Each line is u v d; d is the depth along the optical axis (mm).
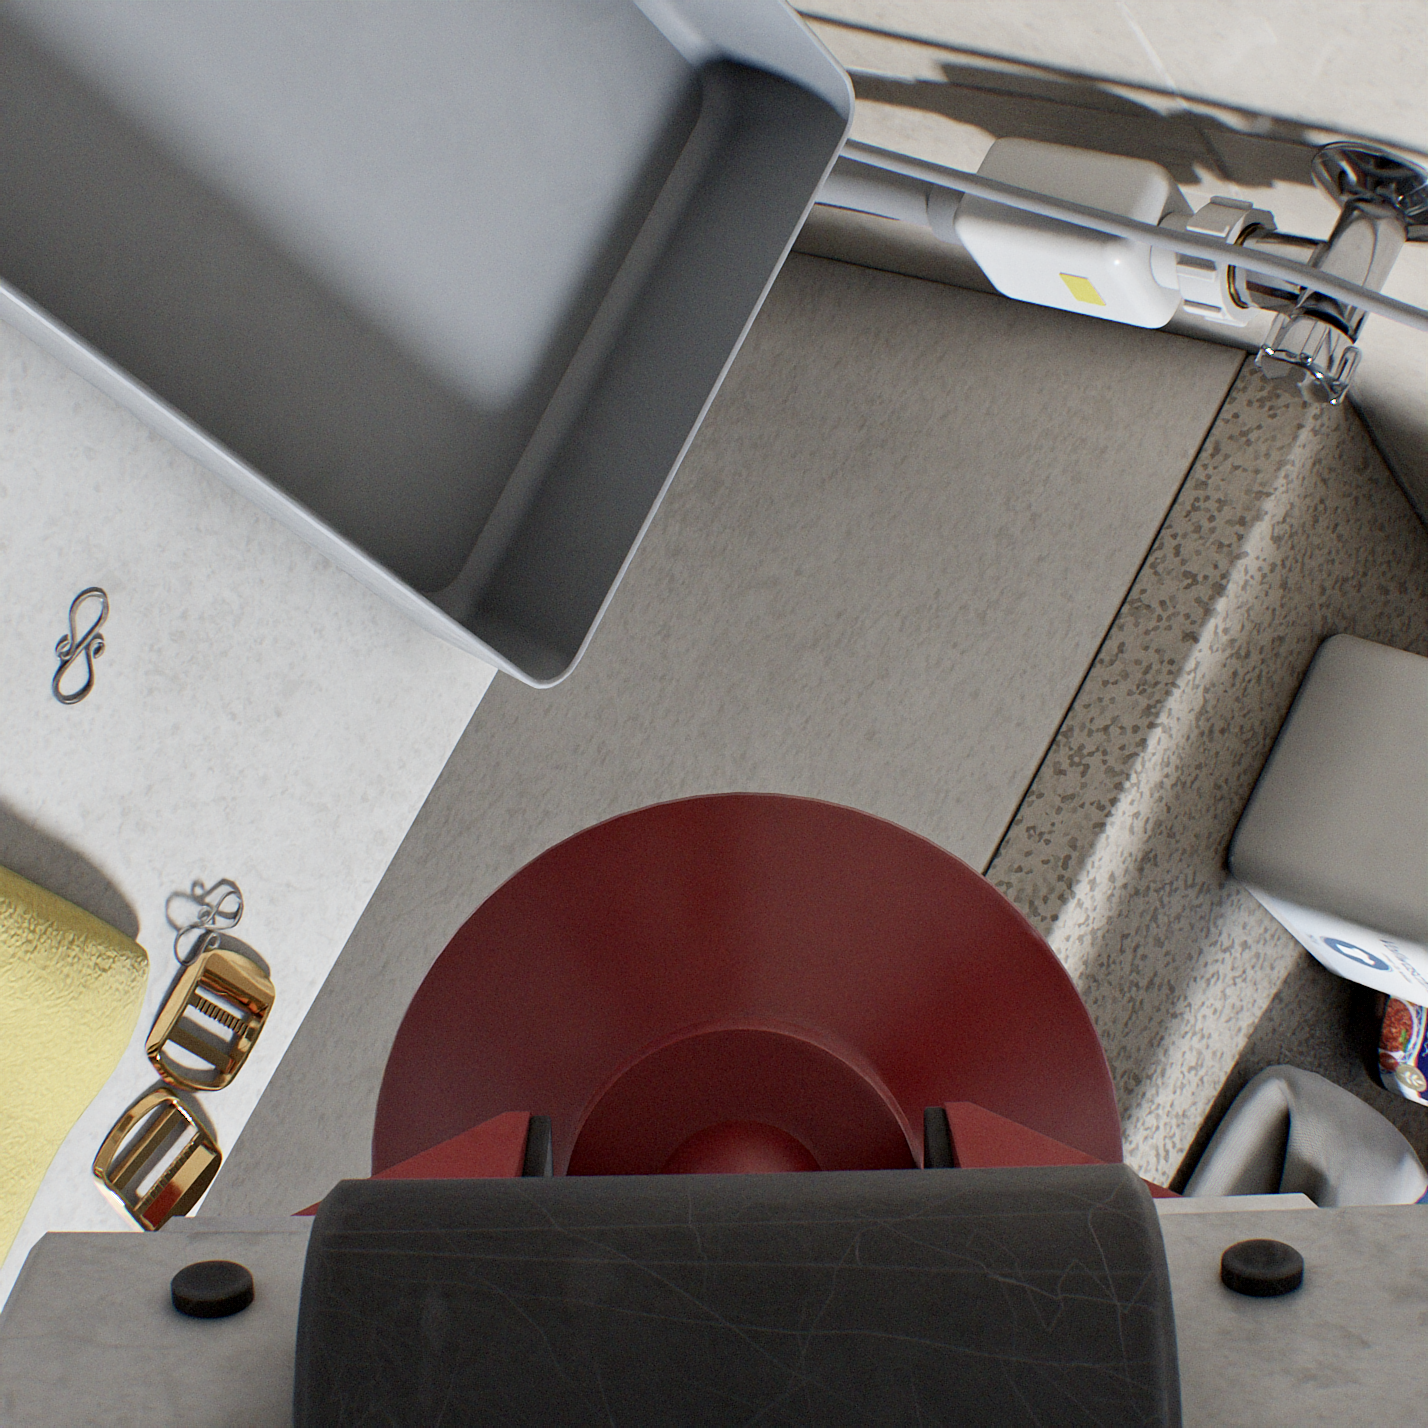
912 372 1165
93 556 702
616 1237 183
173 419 653
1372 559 1122
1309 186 945
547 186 781
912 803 1071
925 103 1036
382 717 789
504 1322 178
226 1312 206
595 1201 187
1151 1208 185
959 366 1154
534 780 1168
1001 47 967
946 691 1086
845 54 1032
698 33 802
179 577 724
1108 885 1034
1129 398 1104
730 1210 185
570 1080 291
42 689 700
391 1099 306
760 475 1181
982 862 1044
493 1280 180
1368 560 1119
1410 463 1103
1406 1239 212
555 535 792
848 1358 176
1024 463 1116
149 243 687
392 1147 305
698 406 787
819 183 798
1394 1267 208
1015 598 1089
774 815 306
